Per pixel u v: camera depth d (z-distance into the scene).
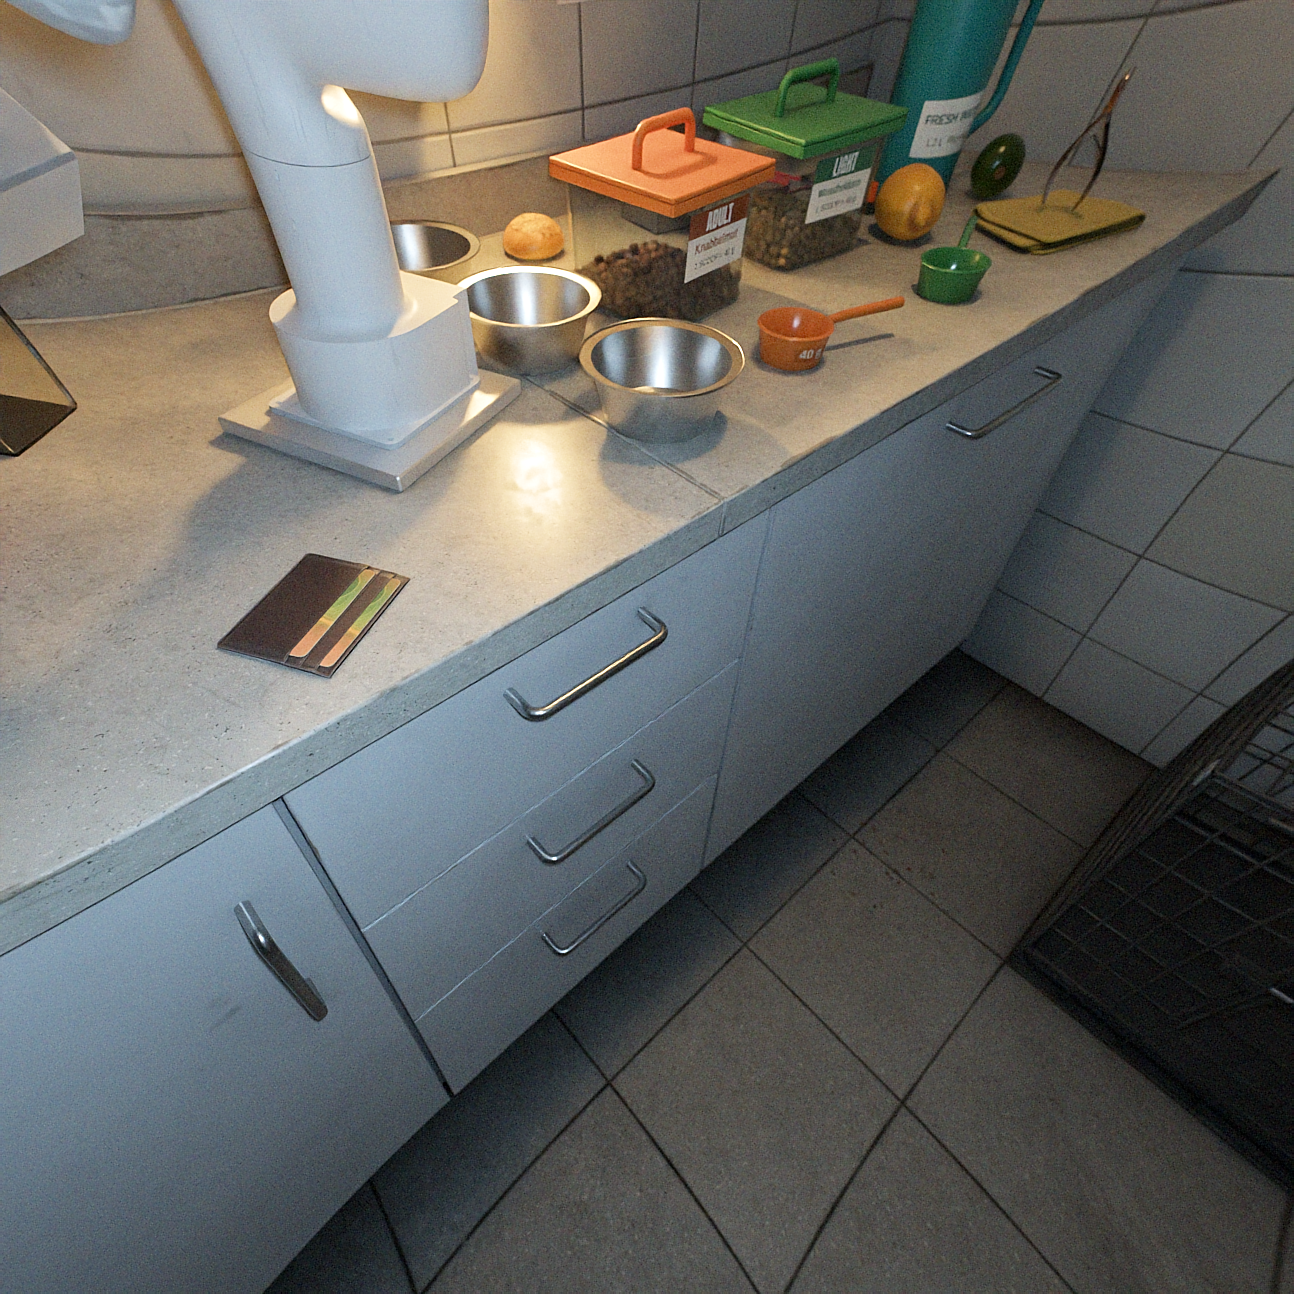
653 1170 1.049
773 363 0.741
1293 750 1.363
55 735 0.422
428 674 0.467
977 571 1.365
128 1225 0.635
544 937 0.902
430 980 0.762
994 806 1.462
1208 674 1.380
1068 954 1.260
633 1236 1.006
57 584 0.503
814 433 0.664
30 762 0.411
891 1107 1.110
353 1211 1.022
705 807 1.063
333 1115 0.782
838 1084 1.126
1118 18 1.123
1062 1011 1.212
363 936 0.635
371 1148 0.905
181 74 0.733
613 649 0.642
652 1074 1.127
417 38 0.451
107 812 0.390
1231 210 1.029
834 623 0.997
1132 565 1.374
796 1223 1.021
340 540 0.544
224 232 0.775
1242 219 1.107
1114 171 1.118
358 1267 0.992
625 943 1.257
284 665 0.458
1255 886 1.365
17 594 0.495
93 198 0.732
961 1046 1.169
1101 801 1.478
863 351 0.774
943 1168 1.069
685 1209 1.024
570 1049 1.146
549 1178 1.041
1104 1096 1.143
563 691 0.624
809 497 0.735
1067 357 1.024
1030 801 1.473
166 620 0.484
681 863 1.135
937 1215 1.039
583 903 0.940
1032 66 1.184
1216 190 1.031
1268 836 1.376
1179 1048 1.184
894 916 1.304
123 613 0.487
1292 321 1.116
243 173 0.781
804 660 0.999
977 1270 1.014
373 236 0.544
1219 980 1.254
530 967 0.937
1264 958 1.285
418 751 0.536
